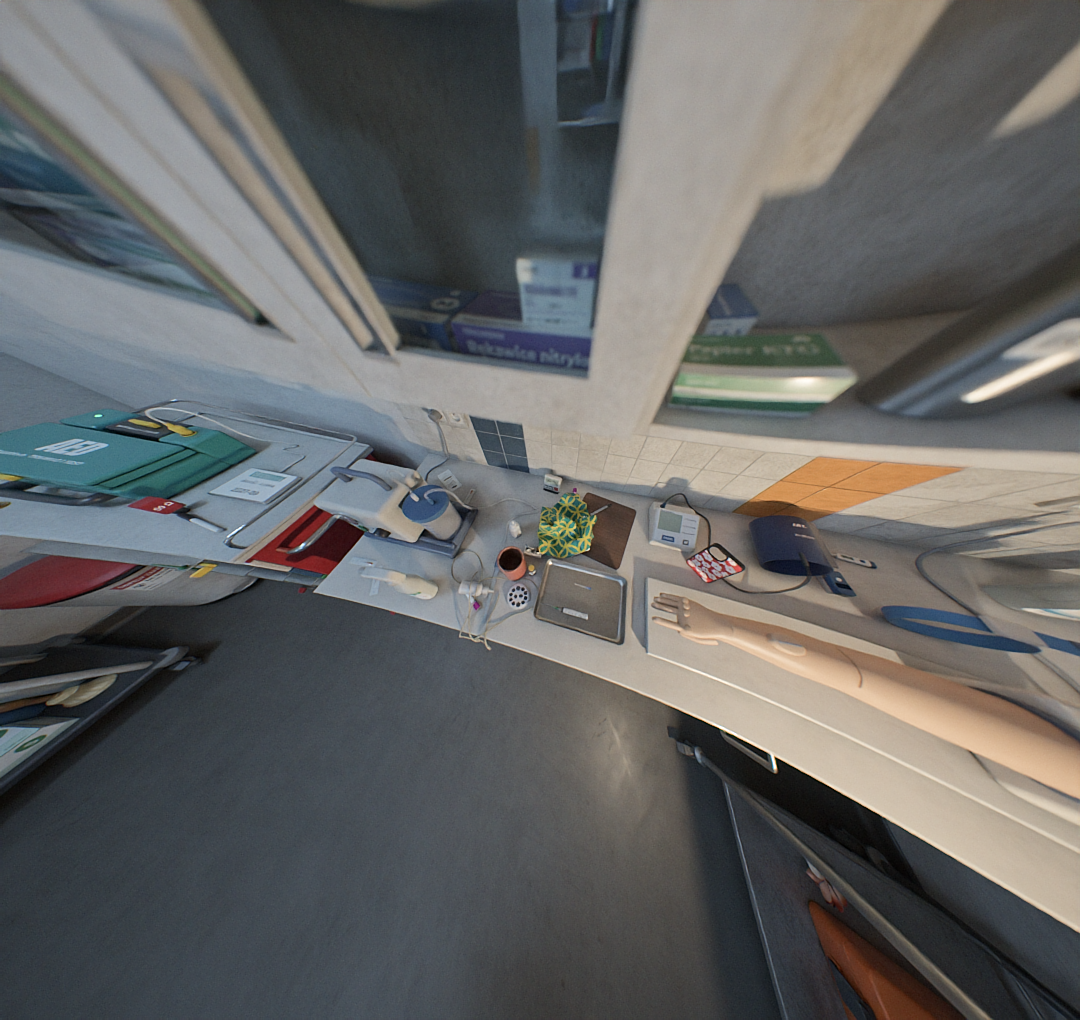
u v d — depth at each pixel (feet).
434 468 3.274
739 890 3.341
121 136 0.718
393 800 3.642
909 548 2.569
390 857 3.451
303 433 3.311
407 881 3.371
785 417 0.954
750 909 3.302
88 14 0.606
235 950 3.354
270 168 0.642
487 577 2.397
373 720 4.044
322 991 3.192
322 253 0.731
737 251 1.200
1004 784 1.736
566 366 1.024
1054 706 1.635
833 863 2.984
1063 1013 2.646
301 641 4.697
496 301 1.132
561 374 0.822
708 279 0.601
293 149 1.403
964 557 2.535
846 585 2.256
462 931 3.223
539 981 3.109
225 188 0.711
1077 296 0.739
